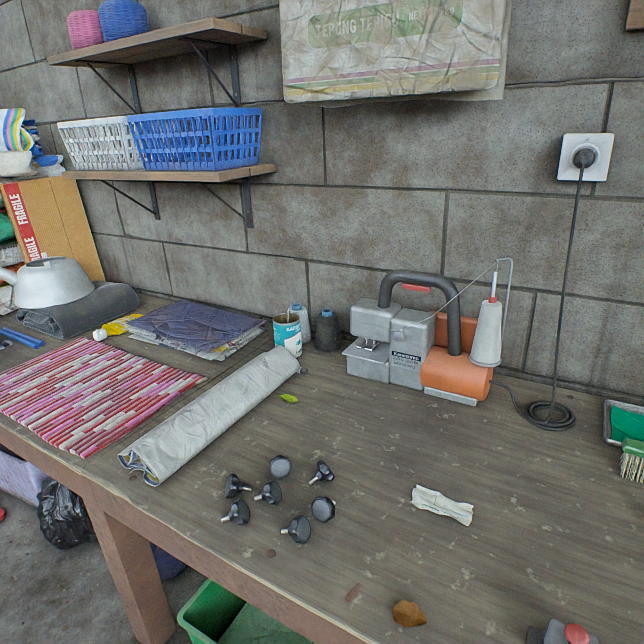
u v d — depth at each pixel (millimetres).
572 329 973
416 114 975
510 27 825
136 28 1142
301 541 652
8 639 1140
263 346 1273
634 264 865
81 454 861
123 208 1622
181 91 1286
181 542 736
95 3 1328
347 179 1120
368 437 888
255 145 1154
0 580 1302
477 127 921
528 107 860
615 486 736
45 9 1451
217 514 724
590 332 955
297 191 1208
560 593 574
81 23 1183
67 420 966
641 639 513
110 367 1179
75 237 1661
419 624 544
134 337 1347
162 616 1104
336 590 596
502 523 682
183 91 1282
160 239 1578
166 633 1128
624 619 536
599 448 823
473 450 838
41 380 1130
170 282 1644
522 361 1062
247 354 1233
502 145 910
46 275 1357
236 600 1168
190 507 740
